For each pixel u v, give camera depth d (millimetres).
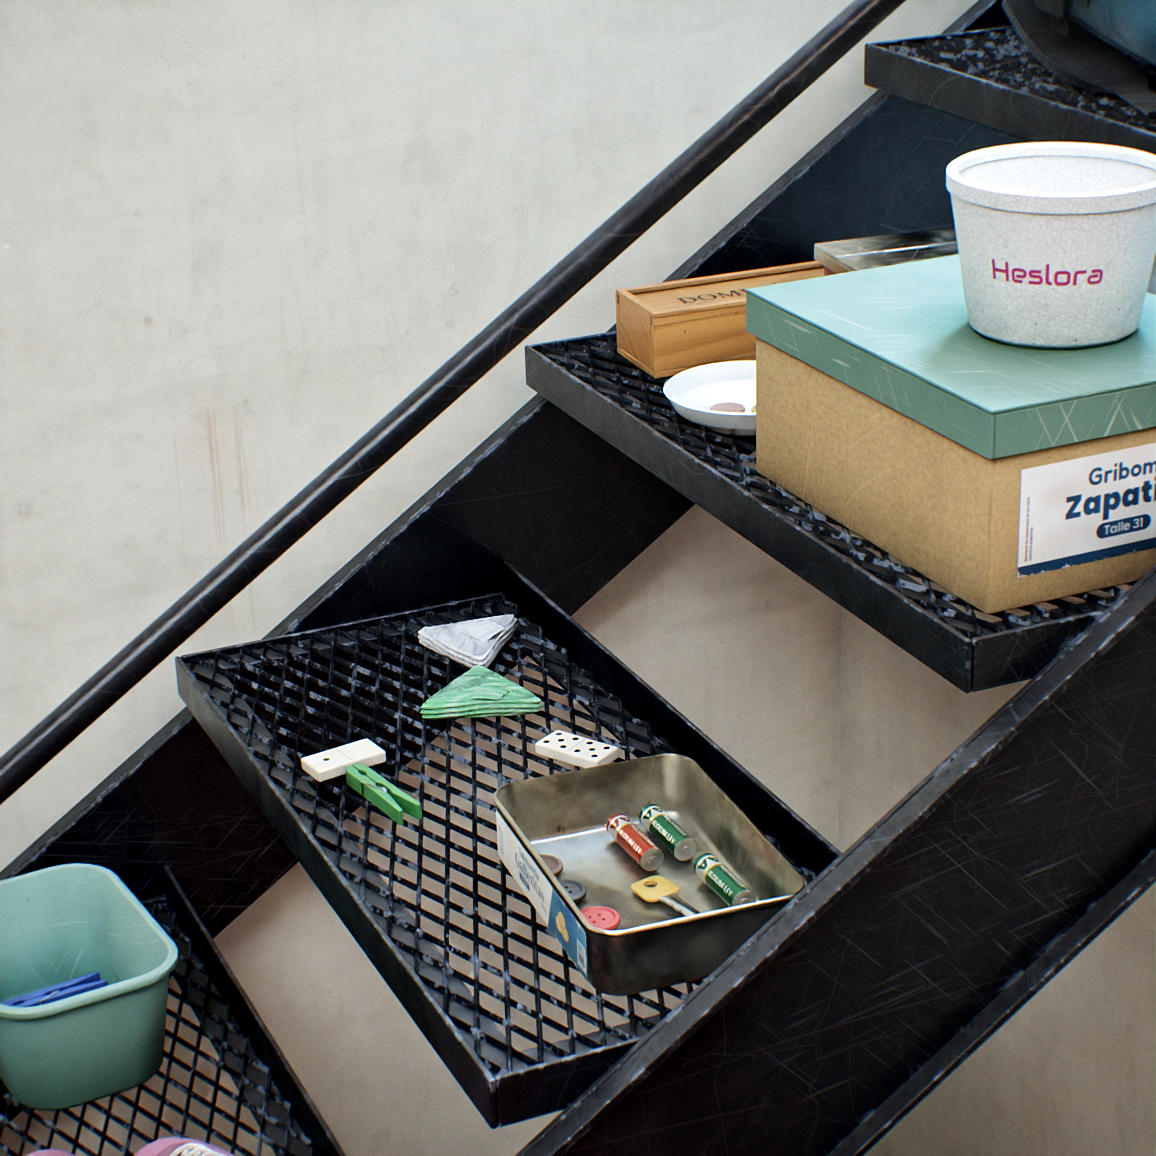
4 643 1748
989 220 1327
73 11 1617
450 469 1840
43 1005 1518
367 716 1650
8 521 1718
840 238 1847
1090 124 1563
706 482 1534
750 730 2031
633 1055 1277
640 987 1321
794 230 1829
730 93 1826
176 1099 1933
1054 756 1324
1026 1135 1905
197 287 1715
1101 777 1342
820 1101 1342
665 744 1607
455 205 1770
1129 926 1719
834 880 1283
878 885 1306
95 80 1638
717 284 1749
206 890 1823
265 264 1729
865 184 1840
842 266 1598
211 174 1691
